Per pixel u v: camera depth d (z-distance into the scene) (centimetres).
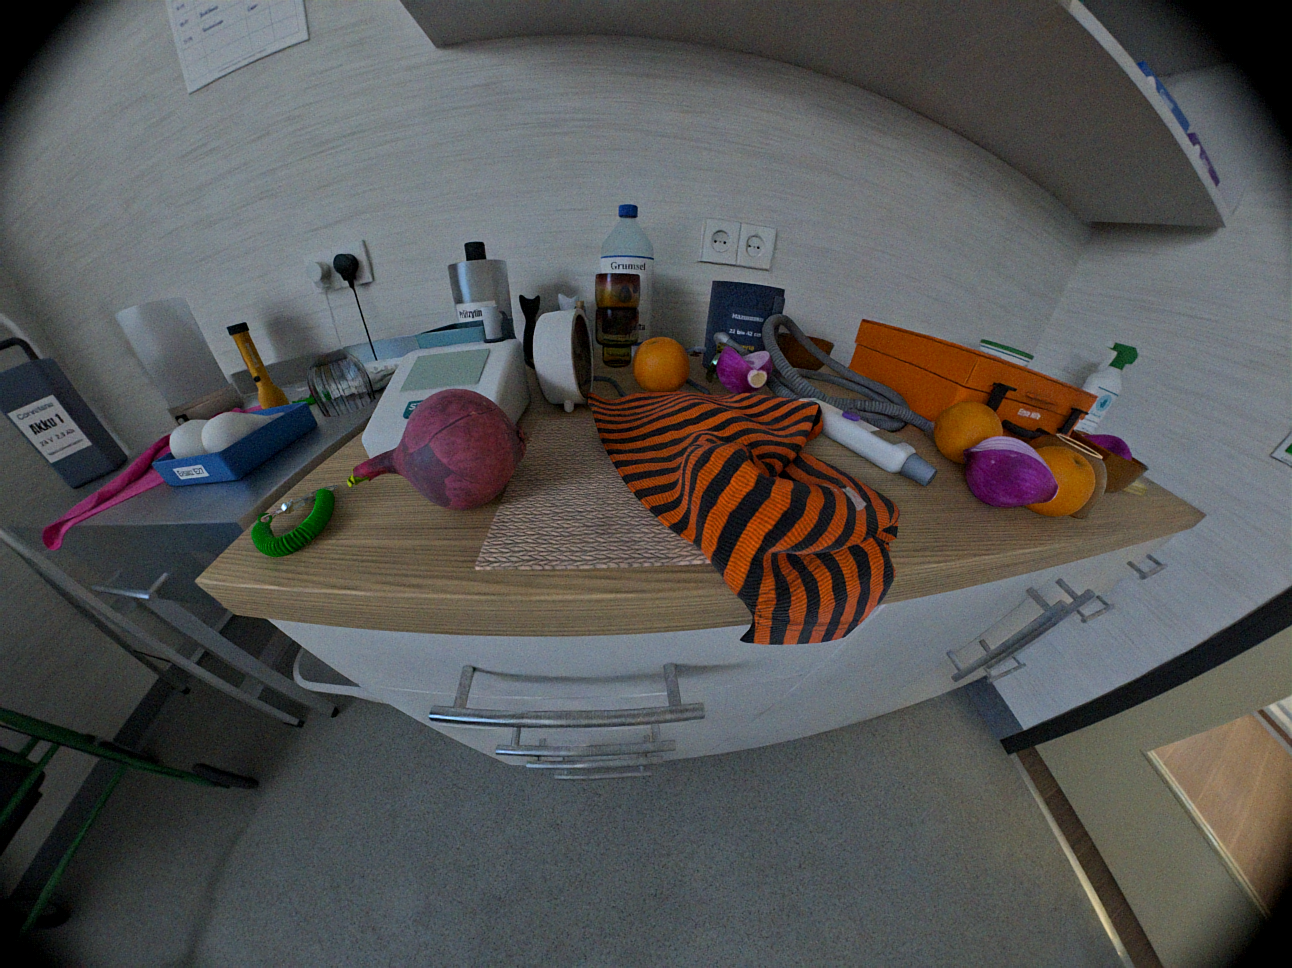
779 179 40.4
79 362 33.3
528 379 41.3
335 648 19.5
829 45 22.2
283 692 56.3
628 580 14.5
